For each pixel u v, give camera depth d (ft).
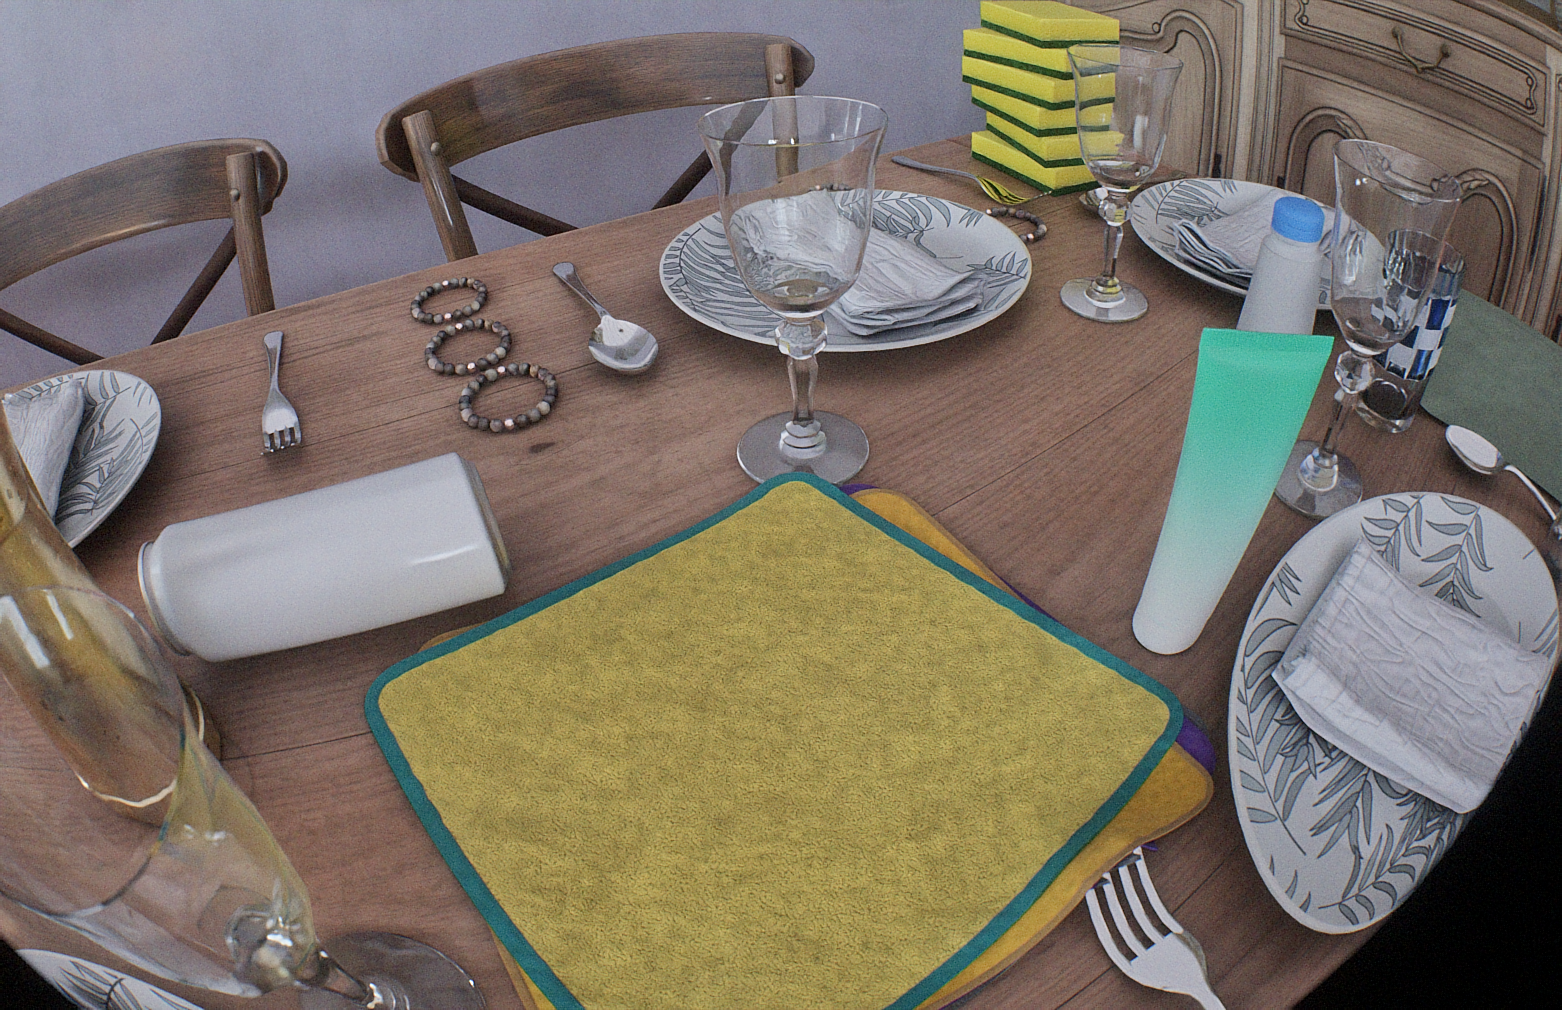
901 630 0.932
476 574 0.976
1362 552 0.732
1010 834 0.613
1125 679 0.771
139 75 3.488
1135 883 0.504
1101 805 0.606
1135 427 1.263
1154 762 0.639
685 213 2.437
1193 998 0.274
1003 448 1.281
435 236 4.594
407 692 0.884
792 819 0.691
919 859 0.612
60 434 1.337
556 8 4.463
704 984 0.495
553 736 0.823
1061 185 2.300
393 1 4.039
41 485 1.150
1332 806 0.434
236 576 0.861
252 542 0.894
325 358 1.782
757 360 1.638
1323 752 0.523
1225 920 0.385
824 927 0.550
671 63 3.272
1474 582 0.588
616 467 1.355
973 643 0.889
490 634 0.985
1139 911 0.457
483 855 0.655
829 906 0.575
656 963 0.524
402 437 1.473
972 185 2.454
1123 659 0.821
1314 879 0.333
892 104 5.744
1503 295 2.195
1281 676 0.639
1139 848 0.516
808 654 0.918
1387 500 0.808
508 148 4.621
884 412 1.426
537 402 1.562
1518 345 1.053
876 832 0.657
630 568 1.099
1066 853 0.550
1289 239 1.207
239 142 2.587
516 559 1.155
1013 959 0.447
